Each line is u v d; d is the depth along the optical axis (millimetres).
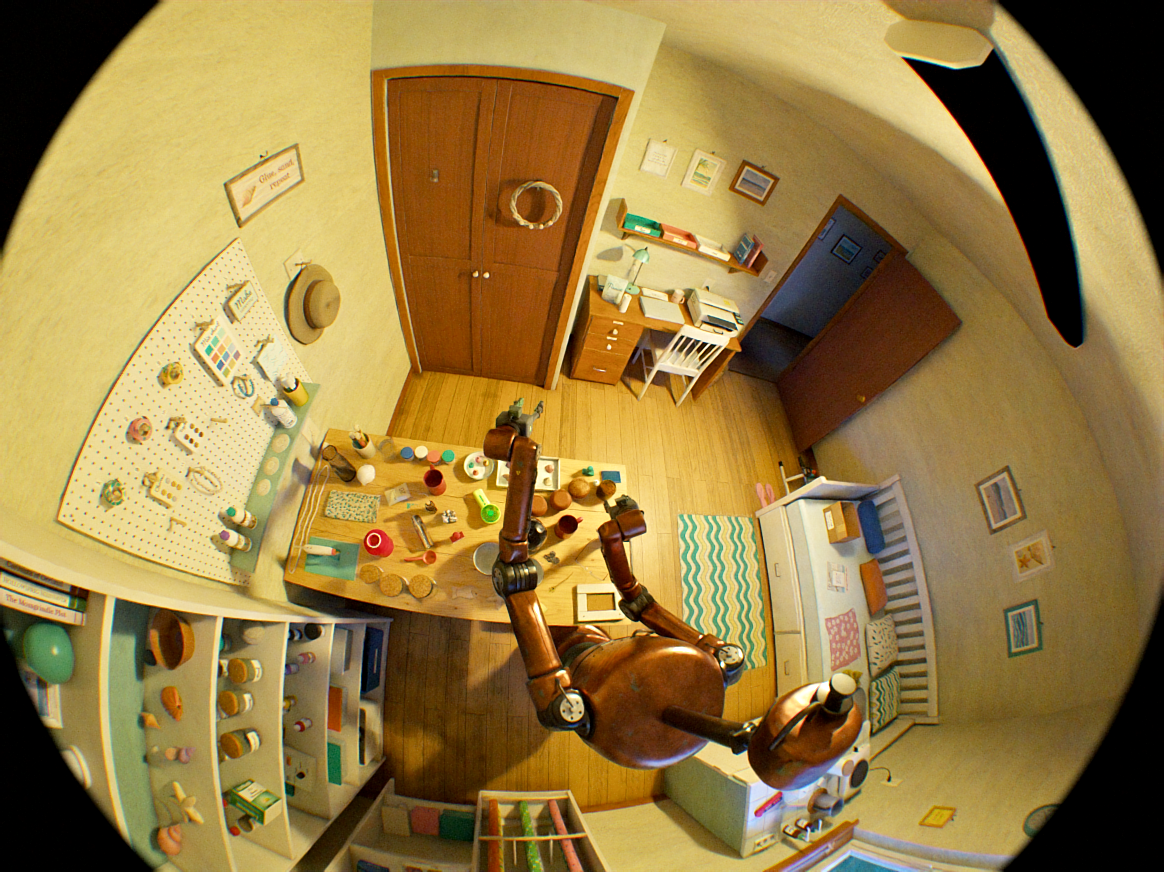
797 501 2056
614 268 2306
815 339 2844
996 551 960
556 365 2375
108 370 218
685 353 2556
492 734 1359
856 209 1531
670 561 2130
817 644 1557
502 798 1053
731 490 2539
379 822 688
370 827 602
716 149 1443
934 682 1055
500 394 2506
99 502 198
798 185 1526
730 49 636
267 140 441
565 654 1288
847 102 537
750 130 1287
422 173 1172
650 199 1805
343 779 747
